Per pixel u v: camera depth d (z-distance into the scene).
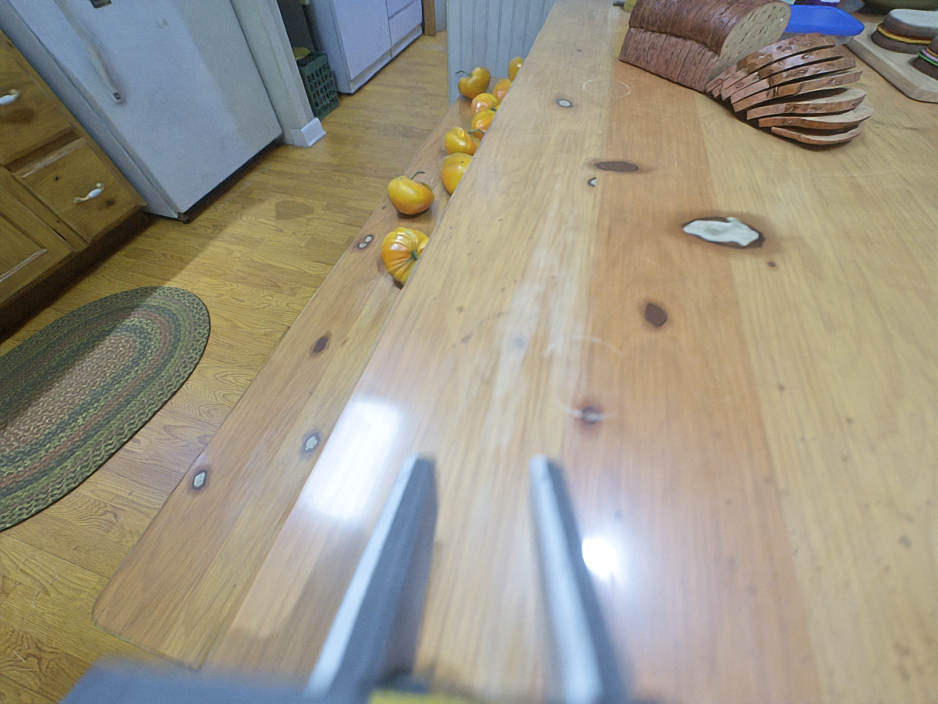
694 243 0.324
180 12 1.303
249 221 1.563
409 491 0.087
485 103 1.023
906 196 0.365
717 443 0.216
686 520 0.192
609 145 0.429
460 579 0.177
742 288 0.291
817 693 0.153
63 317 1.239
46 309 1.271
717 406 0.230
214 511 0.470
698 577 0.177
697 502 0.197
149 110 1.281
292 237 1.497
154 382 1.086
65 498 0.902
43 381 1.092
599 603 0.058
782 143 0.430
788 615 0.168
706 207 0.356
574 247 0.322
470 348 0.258
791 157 0.411
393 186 0.771
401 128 2.066
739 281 0.296
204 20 1.389
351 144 1.959
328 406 0.557
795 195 0.367
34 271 1.175
